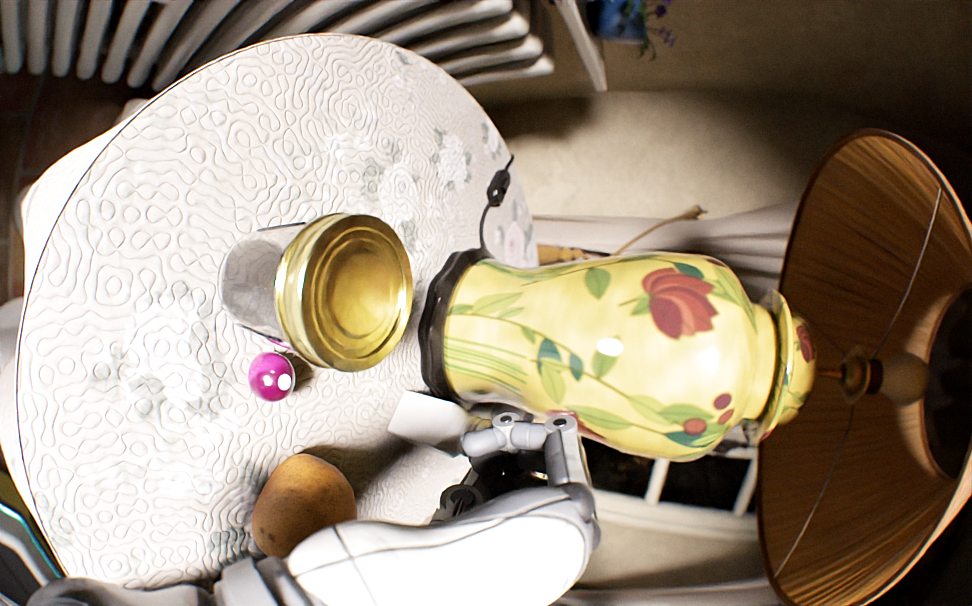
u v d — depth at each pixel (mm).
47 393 88
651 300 259
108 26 262
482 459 180
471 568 91
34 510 68
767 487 342
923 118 260
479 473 181
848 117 487
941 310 163
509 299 343
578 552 107
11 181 270
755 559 812
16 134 251
